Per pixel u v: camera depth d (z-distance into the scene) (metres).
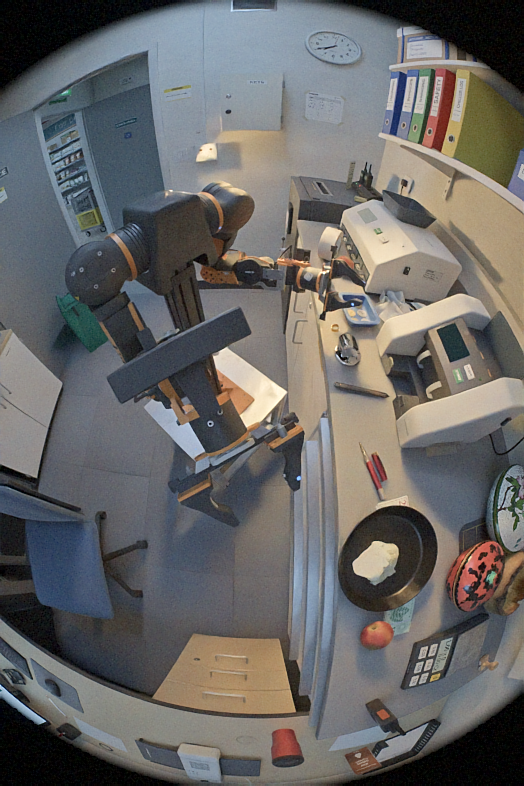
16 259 0.900
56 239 1.204
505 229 0.362
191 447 0.905
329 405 0.529
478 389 0.347
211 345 0.197
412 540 0.372
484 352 0.399
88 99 0.738
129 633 0.817
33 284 1.129
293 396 1.216
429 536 0.354
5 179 0.477
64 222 1.212
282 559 1.102
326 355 0.583
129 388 0.182
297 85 0.568
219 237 0.496
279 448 0.281
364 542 0.383
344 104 0.644
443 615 0.282
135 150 1.566
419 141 0.331
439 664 0.187
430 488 0.431
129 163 1.691
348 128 0.793
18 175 0.559
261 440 0.295
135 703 0.223
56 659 0.246
